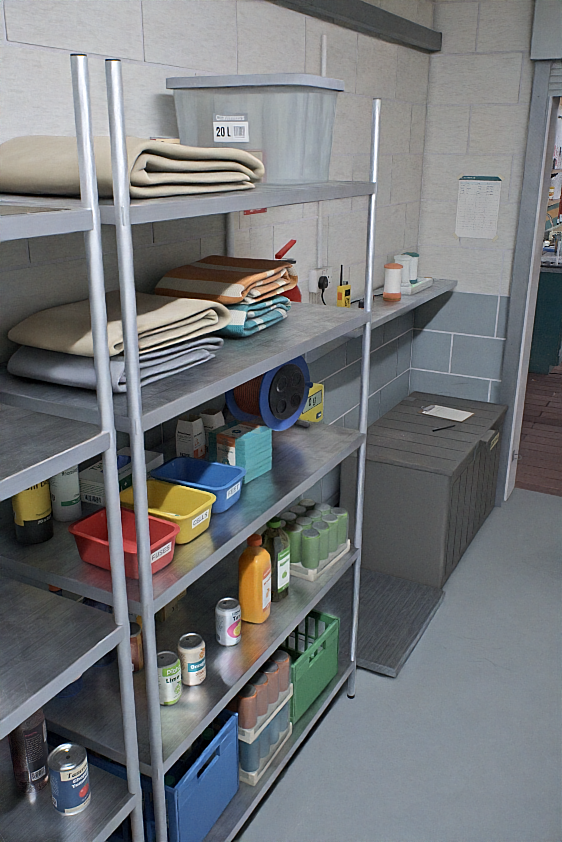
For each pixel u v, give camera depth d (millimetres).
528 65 3549
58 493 1775
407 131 3636
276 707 2184
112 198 1385
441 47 3702
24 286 1720
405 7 3367
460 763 2429
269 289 1995
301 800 2287
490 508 4035
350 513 3442
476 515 3730
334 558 2403
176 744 1679
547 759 2448
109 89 1170
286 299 2133
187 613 2149
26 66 1625
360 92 3105
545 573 3519
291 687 2251
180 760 2032
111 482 1319
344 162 3081
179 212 1358
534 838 2168
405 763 2428
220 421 2181
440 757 2453
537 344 6548
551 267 6350
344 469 3388
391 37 3278
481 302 3976
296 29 2579
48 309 1638
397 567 3410
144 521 1419
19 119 1632
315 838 2162
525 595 3344
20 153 1442
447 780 2364
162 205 1313
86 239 1182
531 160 3575
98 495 1873
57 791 1484
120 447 2119
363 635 2964
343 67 2934
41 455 1184
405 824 2209
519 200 3741
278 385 2217
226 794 2045
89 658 1343
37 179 1391
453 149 3816
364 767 2411
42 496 1674
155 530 1654
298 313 2204
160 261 2138
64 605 1473
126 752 1520
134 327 1299
